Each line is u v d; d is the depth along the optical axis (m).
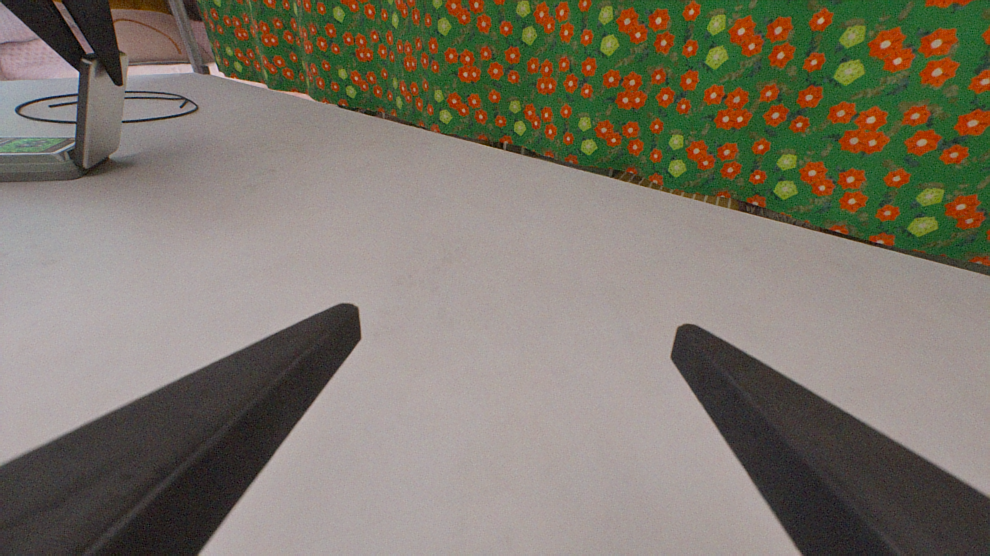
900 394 0.221
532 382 0.205
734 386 0.070
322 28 0.659
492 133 0.598
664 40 0.437
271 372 0.066
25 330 0.206
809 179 0.416
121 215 0.316
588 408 0.194
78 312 0.220
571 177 0.492
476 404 0.191
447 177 0.454
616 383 0.210
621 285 0.292
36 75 1.799
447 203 0.391
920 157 0.353
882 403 0.214
